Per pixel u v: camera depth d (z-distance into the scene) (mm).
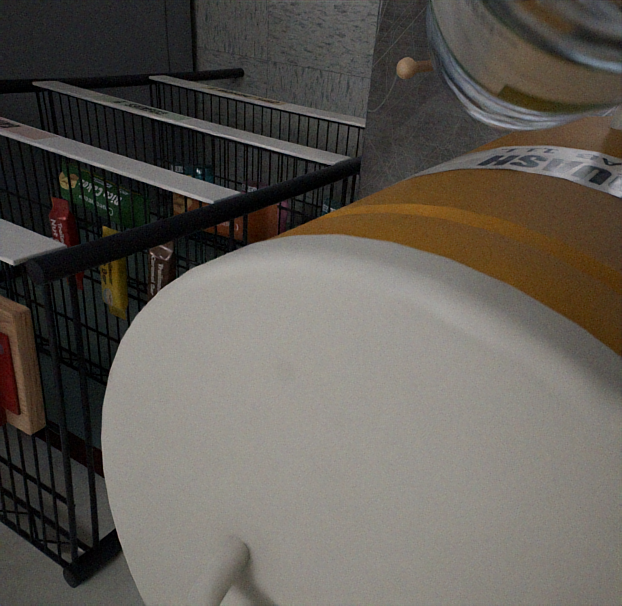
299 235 207
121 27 1414
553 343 155
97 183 1073
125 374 254
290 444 206
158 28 1495
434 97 495
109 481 290
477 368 160
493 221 219
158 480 262
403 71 386
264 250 196
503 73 116
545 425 155
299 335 190
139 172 719
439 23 133
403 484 184
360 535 201
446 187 258
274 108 1191
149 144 1570
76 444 831
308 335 188
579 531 159
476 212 223
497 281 172
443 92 489
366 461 189
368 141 540
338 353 184
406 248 184
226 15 1542
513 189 253
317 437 198
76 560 635
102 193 1059
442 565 185
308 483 207
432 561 187
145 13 1455
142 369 245
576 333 162
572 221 228
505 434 161
